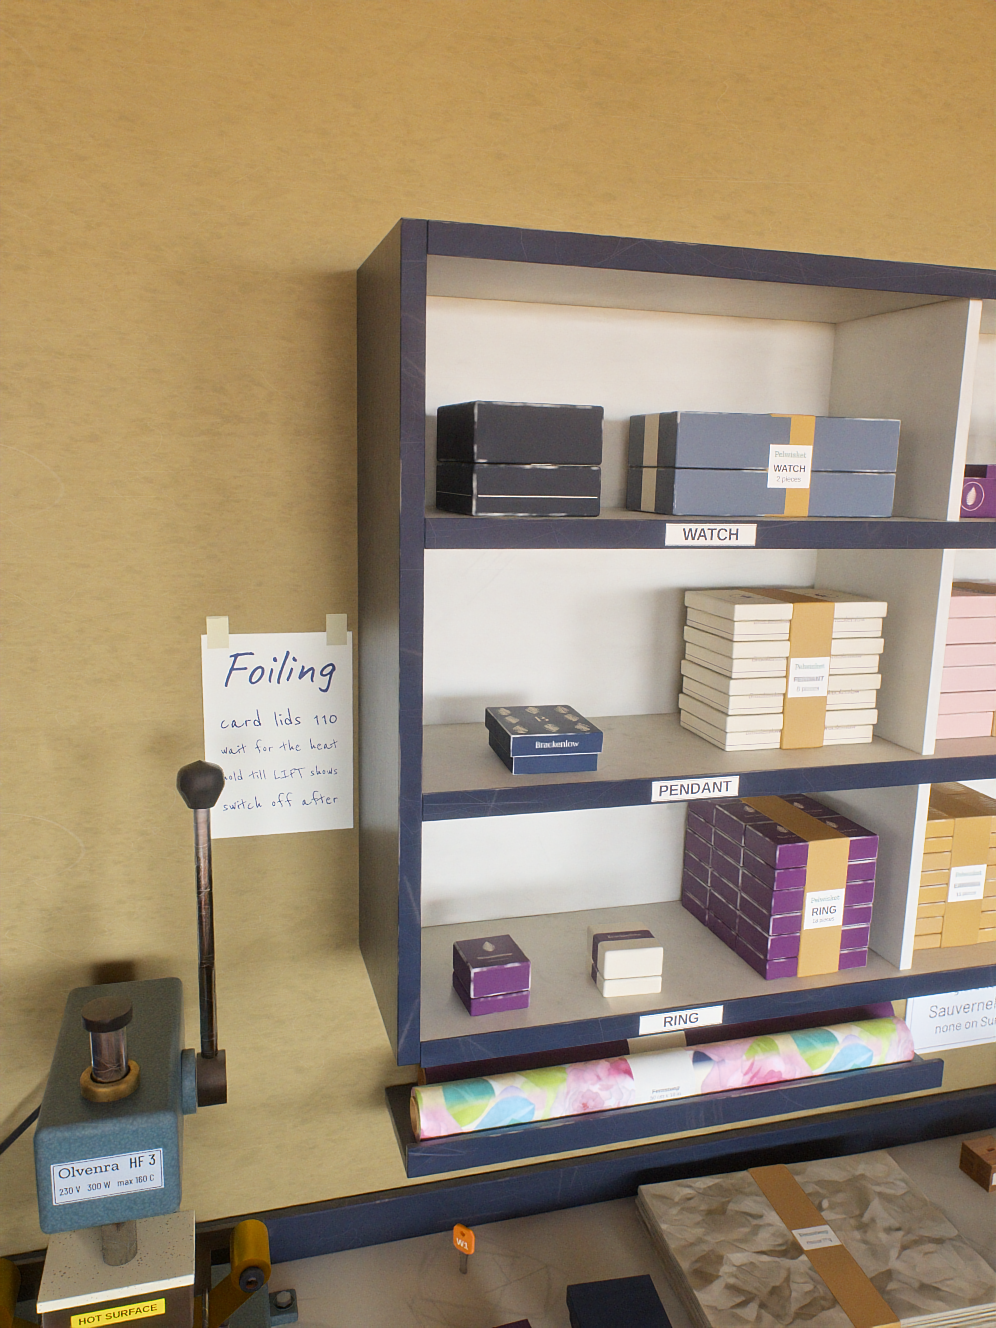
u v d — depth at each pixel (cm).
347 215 85.1
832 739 90.2
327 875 95.5
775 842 87.4
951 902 95.3
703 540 77.1
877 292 80.6
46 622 84.6
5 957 88.8
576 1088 95.2
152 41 78.8
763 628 86.1
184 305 83.0
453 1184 104.4
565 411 75.0
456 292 85.2
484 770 80.8
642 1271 100.1
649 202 91.9
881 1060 104.2
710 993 87.0
